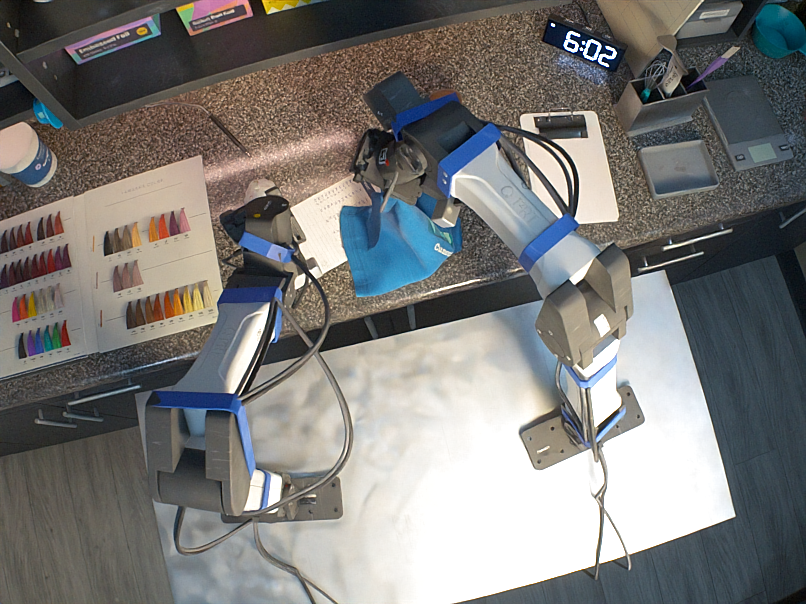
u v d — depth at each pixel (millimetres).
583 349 625
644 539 912
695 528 913
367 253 1050
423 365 998
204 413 583
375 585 908
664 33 1032
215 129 1141
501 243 1064
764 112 1103
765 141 1091
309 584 905
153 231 1075
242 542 929
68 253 1071
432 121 644
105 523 1814
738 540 1747
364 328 1291
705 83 1030
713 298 1958
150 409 555
